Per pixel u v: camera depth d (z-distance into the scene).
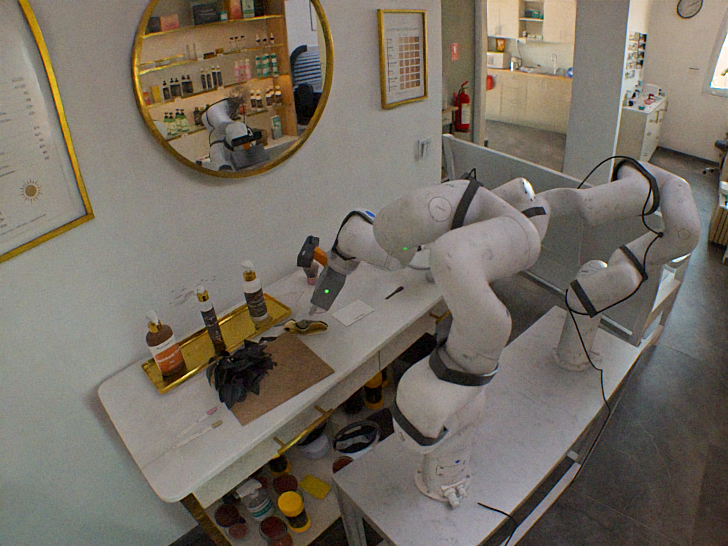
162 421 0.845
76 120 0.718
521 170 1.971
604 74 2.899
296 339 1.065
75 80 0.684
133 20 0.722
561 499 1.471
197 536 1.393
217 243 1.112
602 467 1.563
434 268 0.538
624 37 2.636
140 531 1.177
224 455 0.775
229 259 1.160
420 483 0.854
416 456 0.926
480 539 0.735
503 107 6.581
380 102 1.391
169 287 1.040
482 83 4.139
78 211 0.786
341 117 1.287
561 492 1.383
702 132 4.939
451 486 0.807
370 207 1.545
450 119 3.620
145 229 0.937
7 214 0.662
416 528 0.771
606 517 1.361
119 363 0.983
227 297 1.198
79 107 0.713
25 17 0.576
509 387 1.081
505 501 0.804
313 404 0.974
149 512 1.189
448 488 0.807
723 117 4.645
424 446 0.640
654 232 0.795
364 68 1.280
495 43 6.629
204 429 0.828
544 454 0.892
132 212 0.896
